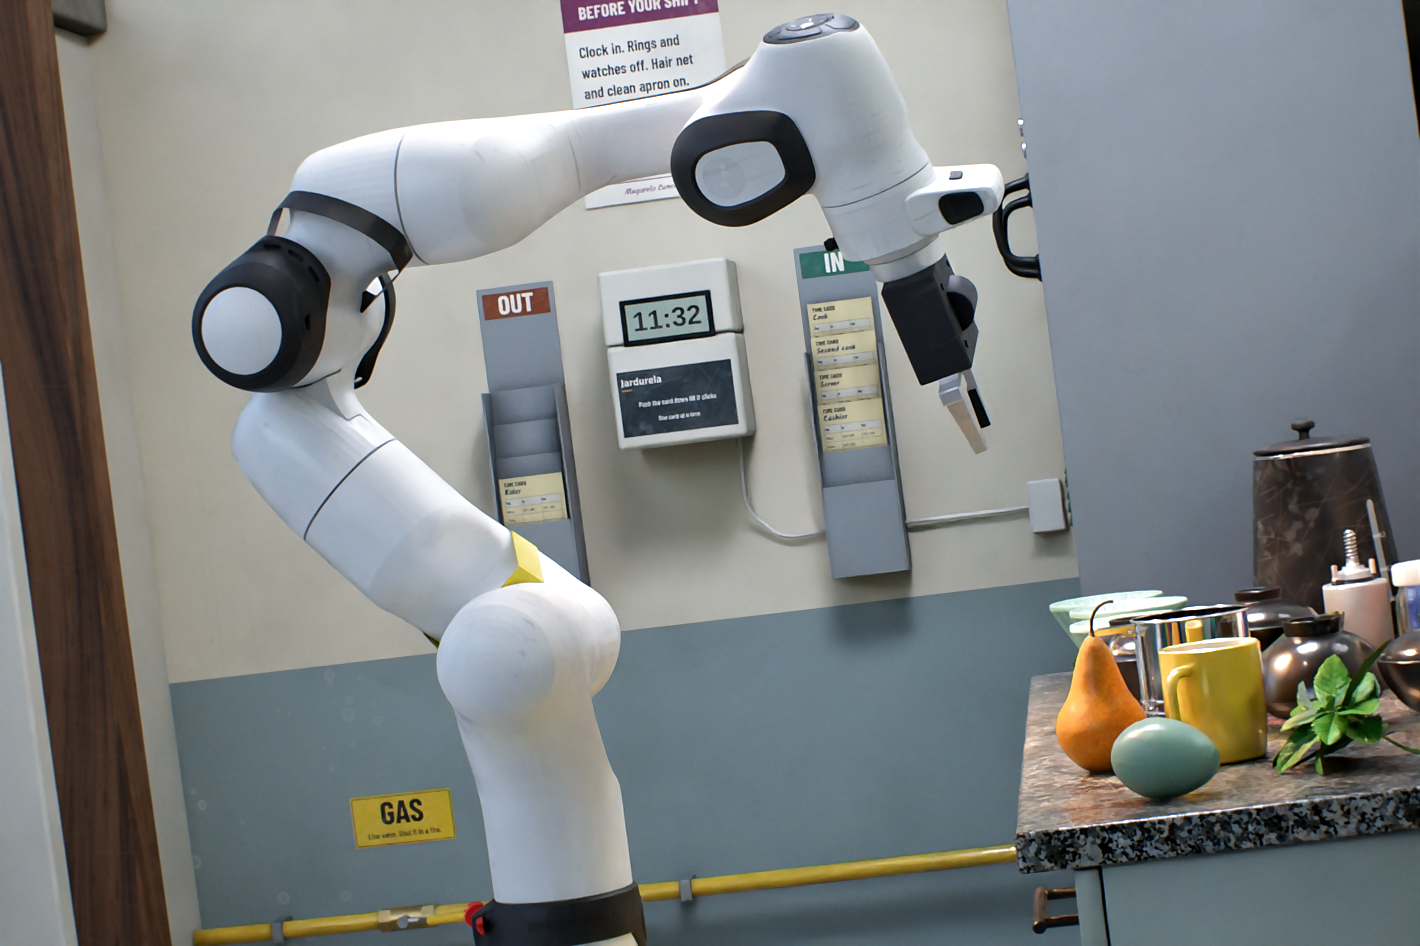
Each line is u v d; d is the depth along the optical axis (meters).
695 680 4.070
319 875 4.132
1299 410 3.241
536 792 2.339
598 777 2.359
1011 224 4.008
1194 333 3.251
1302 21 3.229
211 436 4.130
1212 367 3.250
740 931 4.073
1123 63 3.250
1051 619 4.018
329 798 4.127
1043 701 2.977
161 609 4.144
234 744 4.139
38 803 3.591
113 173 4.134
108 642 3.187
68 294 3.195
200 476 4.133
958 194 2.224
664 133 2.369
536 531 4.016
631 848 4.085
